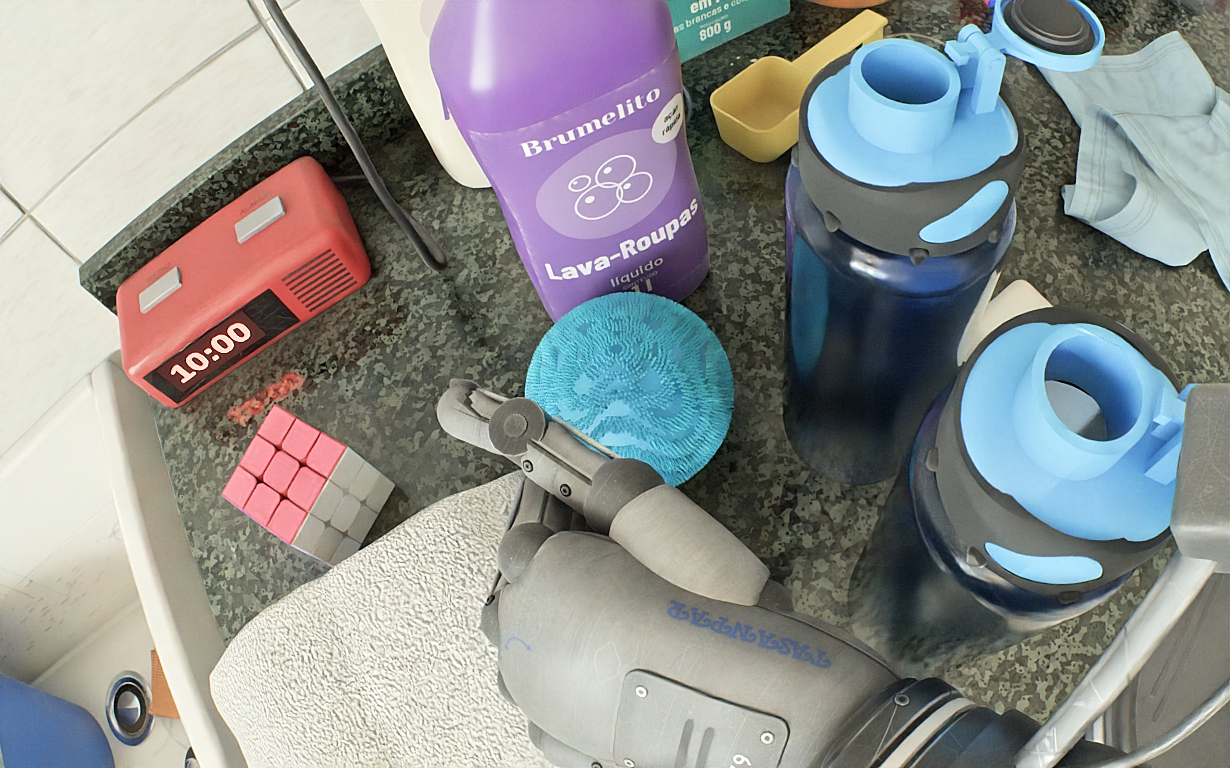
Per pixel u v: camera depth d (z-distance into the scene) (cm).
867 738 14.4
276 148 46.4
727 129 44.5
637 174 32.5
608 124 29.1
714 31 49.4
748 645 16.6
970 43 17.5
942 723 14.4
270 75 43.7
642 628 17.3
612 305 35.0
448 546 31.2
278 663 30.3
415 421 42.2
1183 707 77.2
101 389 49.4
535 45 25.2
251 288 41.3
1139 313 37.6
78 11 31.4
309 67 32.4
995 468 15.1
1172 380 15.1
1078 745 12.9
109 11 32.8
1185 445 9.7
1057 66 16.7
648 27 26.4
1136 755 10.9
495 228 46.9
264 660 30.5
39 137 35.4
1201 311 36.9
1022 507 14.6
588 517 20.2
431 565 30.9
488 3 24.2
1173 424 13.8
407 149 51.5
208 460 43.7
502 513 32.3
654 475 20.2
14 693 54.0
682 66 50.5
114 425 47.8
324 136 48.1
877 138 18.7
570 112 27.8
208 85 41.3
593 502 19.9
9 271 40.1
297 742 28.9
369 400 43.3
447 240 47.2
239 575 40.1
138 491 45.8
